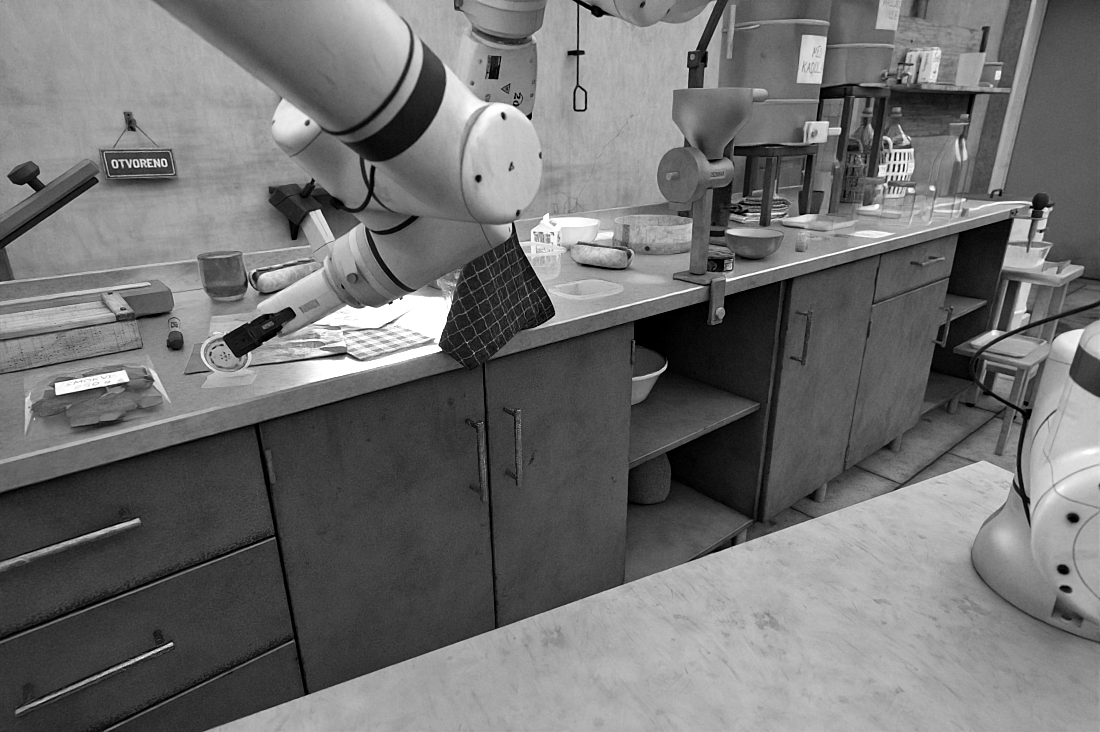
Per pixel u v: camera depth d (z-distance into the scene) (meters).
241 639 0.908
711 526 1.800
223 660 0.899
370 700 0.606
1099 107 4.809
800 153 2.060
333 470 0.928
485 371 1.057
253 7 0.383
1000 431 2.451
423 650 1.134
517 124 0.545
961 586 0.747
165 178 2.361
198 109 2.369
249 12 0.385
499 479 1.140
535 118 3.303
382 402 0.949
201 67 2.341
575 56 3.357
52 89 2.103
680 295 1.288
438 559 1.099
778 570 0.775
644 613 0.710
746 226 2.050
